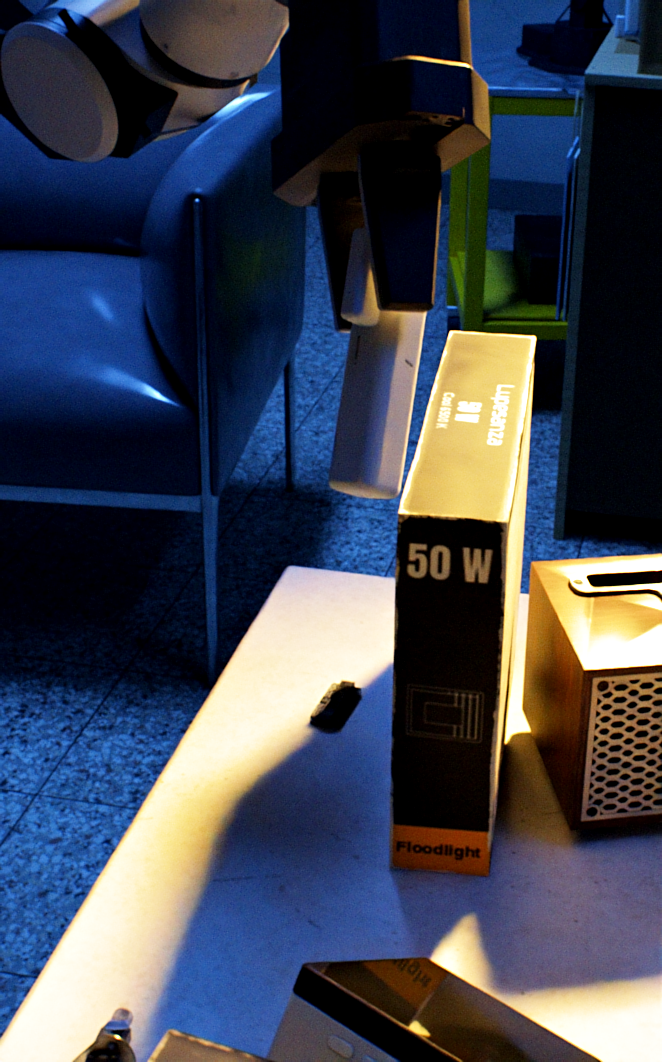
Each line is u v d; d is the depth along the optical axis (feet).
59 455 6.768
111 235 8.073
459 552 2.111
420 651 2.177
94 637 7.597
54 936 5.696
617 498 8.611
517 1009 2.091
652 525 8.998
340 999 1.761
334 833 2.412
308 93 2.003
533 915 2.262
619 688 2.337
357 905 2.264
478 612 2.145
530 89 9.425
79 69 2.526
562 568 2.562
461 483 2.184
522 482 2.520
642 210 7.947
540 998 2.112
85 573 8.173
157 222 6.717
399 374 1.960
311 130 1.970
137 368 6.832
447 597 2.138
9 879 5.968
